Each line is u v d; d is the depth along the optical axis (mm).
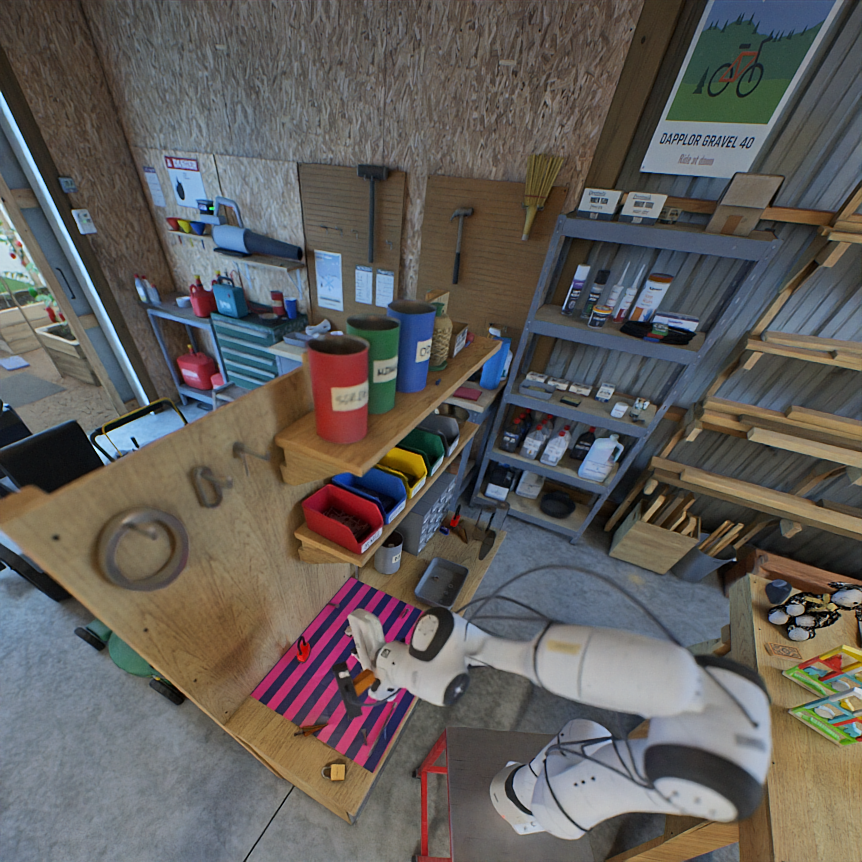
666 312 1891
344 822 1607
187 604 652
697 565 2458
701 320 1994
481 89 1738
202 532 609
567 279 2050
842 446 1779
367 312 2691
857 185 1437
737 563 2722
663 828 1639
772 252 1425
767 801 959
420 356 731
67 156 2497
